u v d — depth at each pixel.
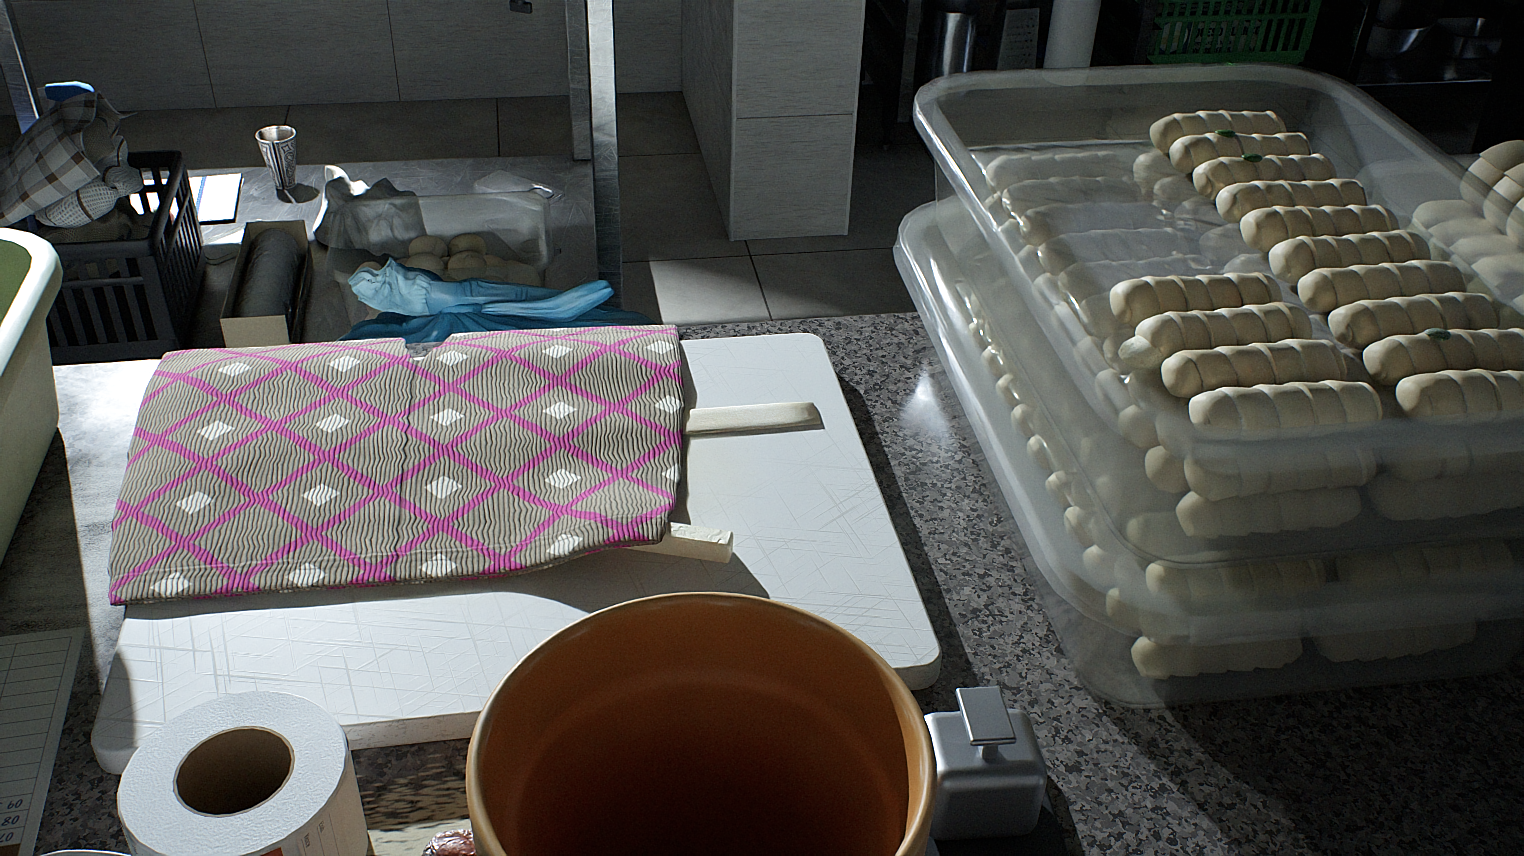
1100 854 0.547
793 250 2.971
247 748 0.523
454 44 3.479
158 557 0.642
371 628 0.614
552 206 2.711
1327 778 0.582
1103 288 0.667
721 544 0.650
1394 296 0.625
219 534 0.656
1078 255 0.691
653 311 2.748
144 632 0.608
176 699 0.577
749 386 0.778
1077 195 0.743
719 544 0.650
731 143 2.862
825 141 2.893
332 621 0.617
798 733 0.481
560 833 0.471
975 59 3.448
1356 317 0.598
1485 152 0.822
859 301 2.806
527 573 0.647
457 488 0.691
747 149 2.873
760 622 0.472
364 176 2.791
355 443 0.715
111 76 3.382
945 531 0.704
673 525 0.660
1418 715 0.612
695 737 0.494
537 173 2.828
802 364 0.798
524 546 0.654
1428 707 0.616
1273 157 0.722
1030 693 0.616
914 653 0.612
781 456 0.726
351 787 0.510
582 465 0.709
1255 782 0.579
